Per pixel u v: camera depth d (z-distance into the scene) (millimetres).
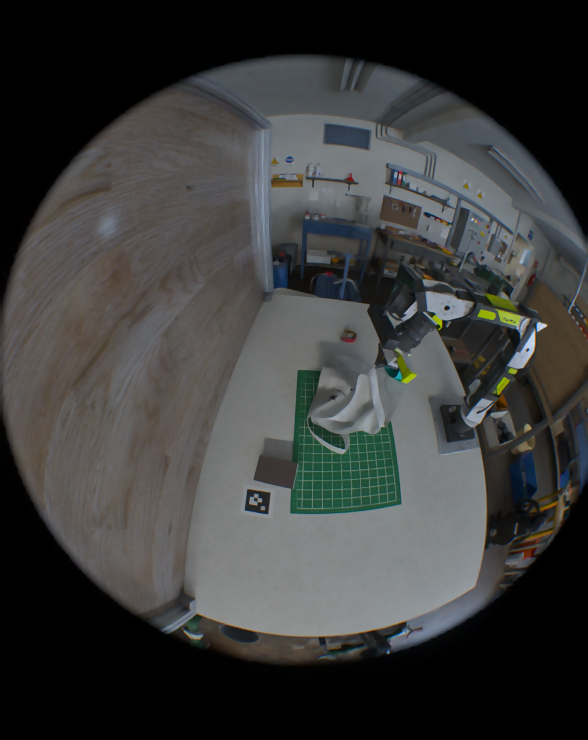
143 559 105
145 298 217
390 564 248
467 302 253
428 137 691
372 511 363
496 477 837
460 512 310
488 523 550
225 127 175
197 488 377
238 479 412
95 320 129
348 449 479
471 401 419
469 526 264
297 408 558
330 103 607
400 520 336
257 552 284
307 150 1477
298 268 2907
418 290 297
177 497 288
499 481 800
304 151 1492
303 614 145
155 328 254
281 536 321
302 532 331
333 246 2691
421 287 301
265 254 769
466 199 1426
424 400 585
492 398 330
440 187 1482
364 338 774
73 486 57
